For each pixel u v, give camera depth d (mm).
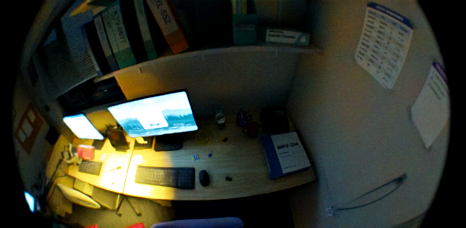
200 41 522
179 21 391
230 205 849
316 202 662
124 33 335
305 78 779
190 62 777
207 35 516
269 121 985
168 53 478
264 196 1147
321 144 672
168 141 928
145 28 354
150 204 1171
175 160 832
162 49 497
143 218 1030
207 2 527
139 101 615
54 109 704
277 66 852
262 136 888
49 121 791
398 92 183
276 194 1183
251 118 1008
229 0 402
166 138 936
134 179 712
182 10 503
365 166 337
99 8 349
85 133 744
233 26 418
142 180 698
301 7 549
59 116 810
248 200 1213
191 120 780
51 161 647
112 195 804
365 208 271
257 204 1207
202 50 458
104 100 977
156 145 902
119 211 1017
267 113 1018
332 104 560
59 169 317
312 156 767
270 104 1108
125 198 1071
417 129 105
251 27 424
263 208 1169
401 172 148
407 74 130
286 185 686
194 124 808
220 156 852
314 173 712
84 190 871
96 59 370
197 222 460
